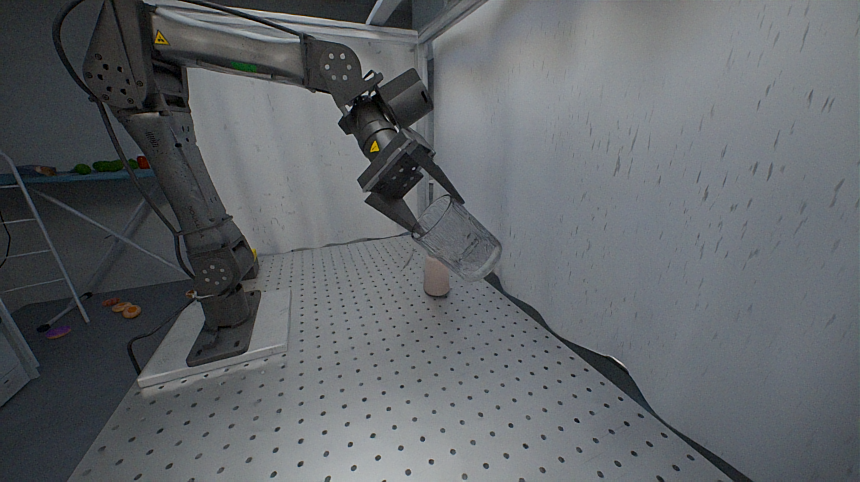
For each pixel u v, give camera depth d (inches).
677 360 12.55
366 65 30.53
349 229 35.69
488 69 23.58
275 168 30.65
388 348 18.13
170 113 14.46
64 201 75.33
